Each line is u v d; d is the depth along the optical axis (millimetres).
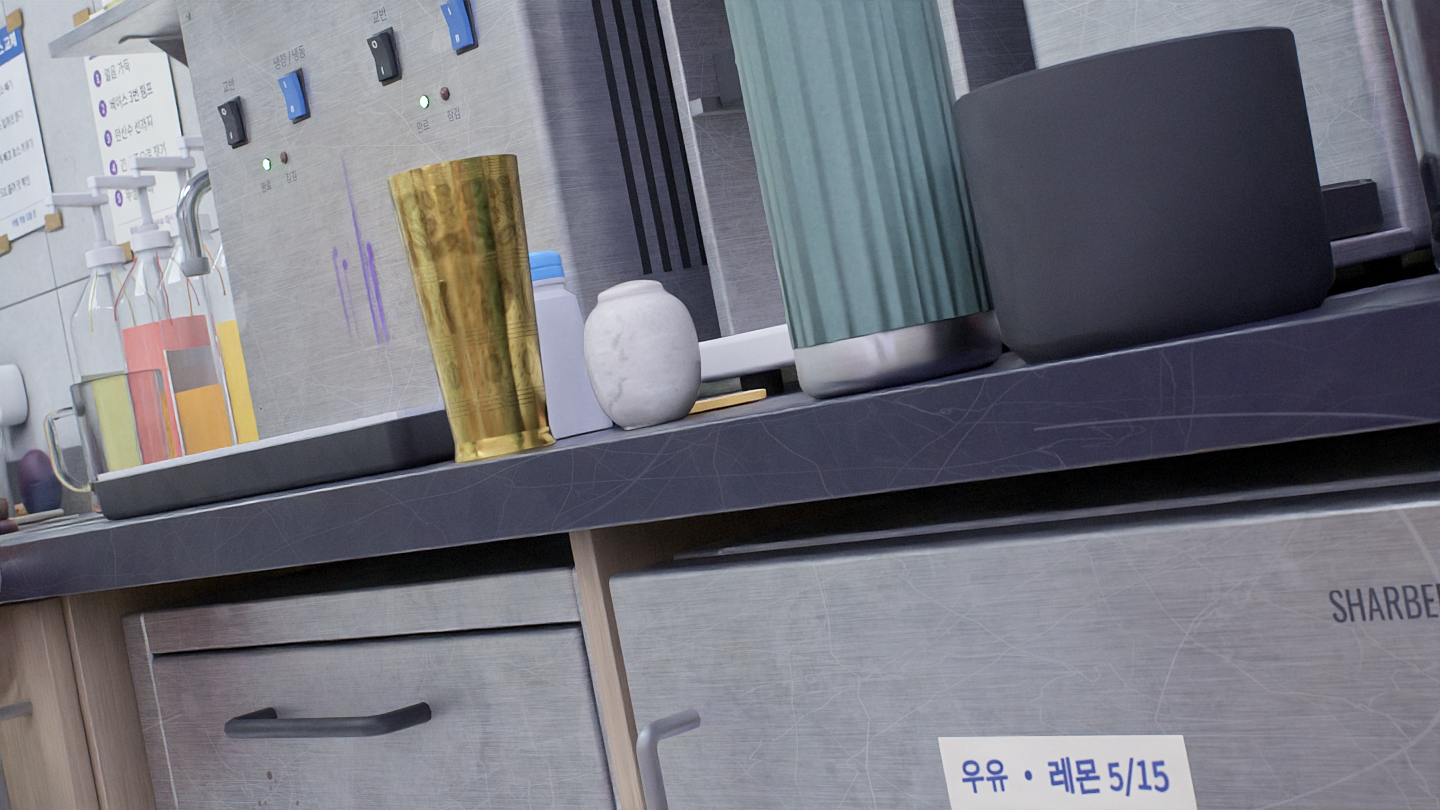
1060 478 1111
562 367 1282
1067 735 889
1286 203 818
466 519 1110
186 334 2316
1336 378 731
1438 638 760
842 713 984
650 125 1440
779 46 924
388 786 1335
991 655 914
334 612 1358
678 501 987
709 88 1395
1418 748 772
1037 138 820
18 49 2947
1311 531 792
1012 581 900
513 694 1227
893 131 917
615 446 1015
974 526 974
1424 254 1456
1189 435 778
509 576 1219
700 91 1389
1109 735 873
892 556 949
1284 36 834
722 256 1382
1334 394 733
